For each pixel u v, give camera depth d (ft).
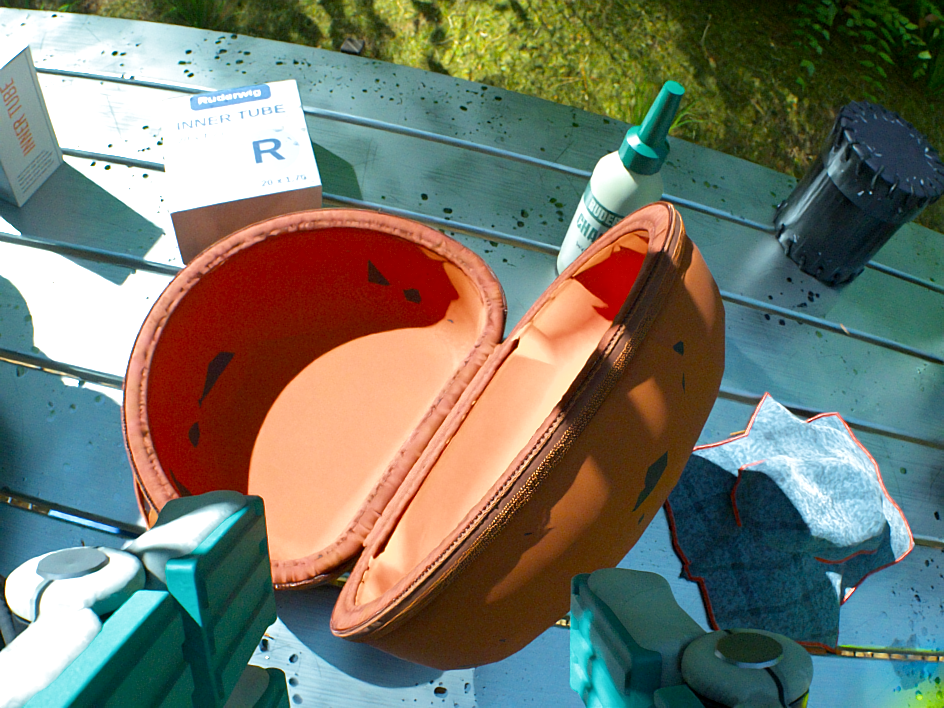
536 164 1.609
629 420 0.620
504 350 1.096
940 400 1.637
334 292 1.250
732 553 1.234
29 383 1.042
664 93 1.071
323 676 1.003
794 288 1.650
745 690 0.231
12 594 0.177
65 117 1.295
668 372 0.652
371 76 1.585
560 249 1.500
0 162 1.059
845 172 1.448
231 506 0.272
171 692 0.183
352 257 1.221
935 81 5.519
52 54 1.361
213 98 1.242
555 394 1.112
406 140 1.520
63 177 1.232
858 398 1.555
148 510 1.026
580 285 1.088
